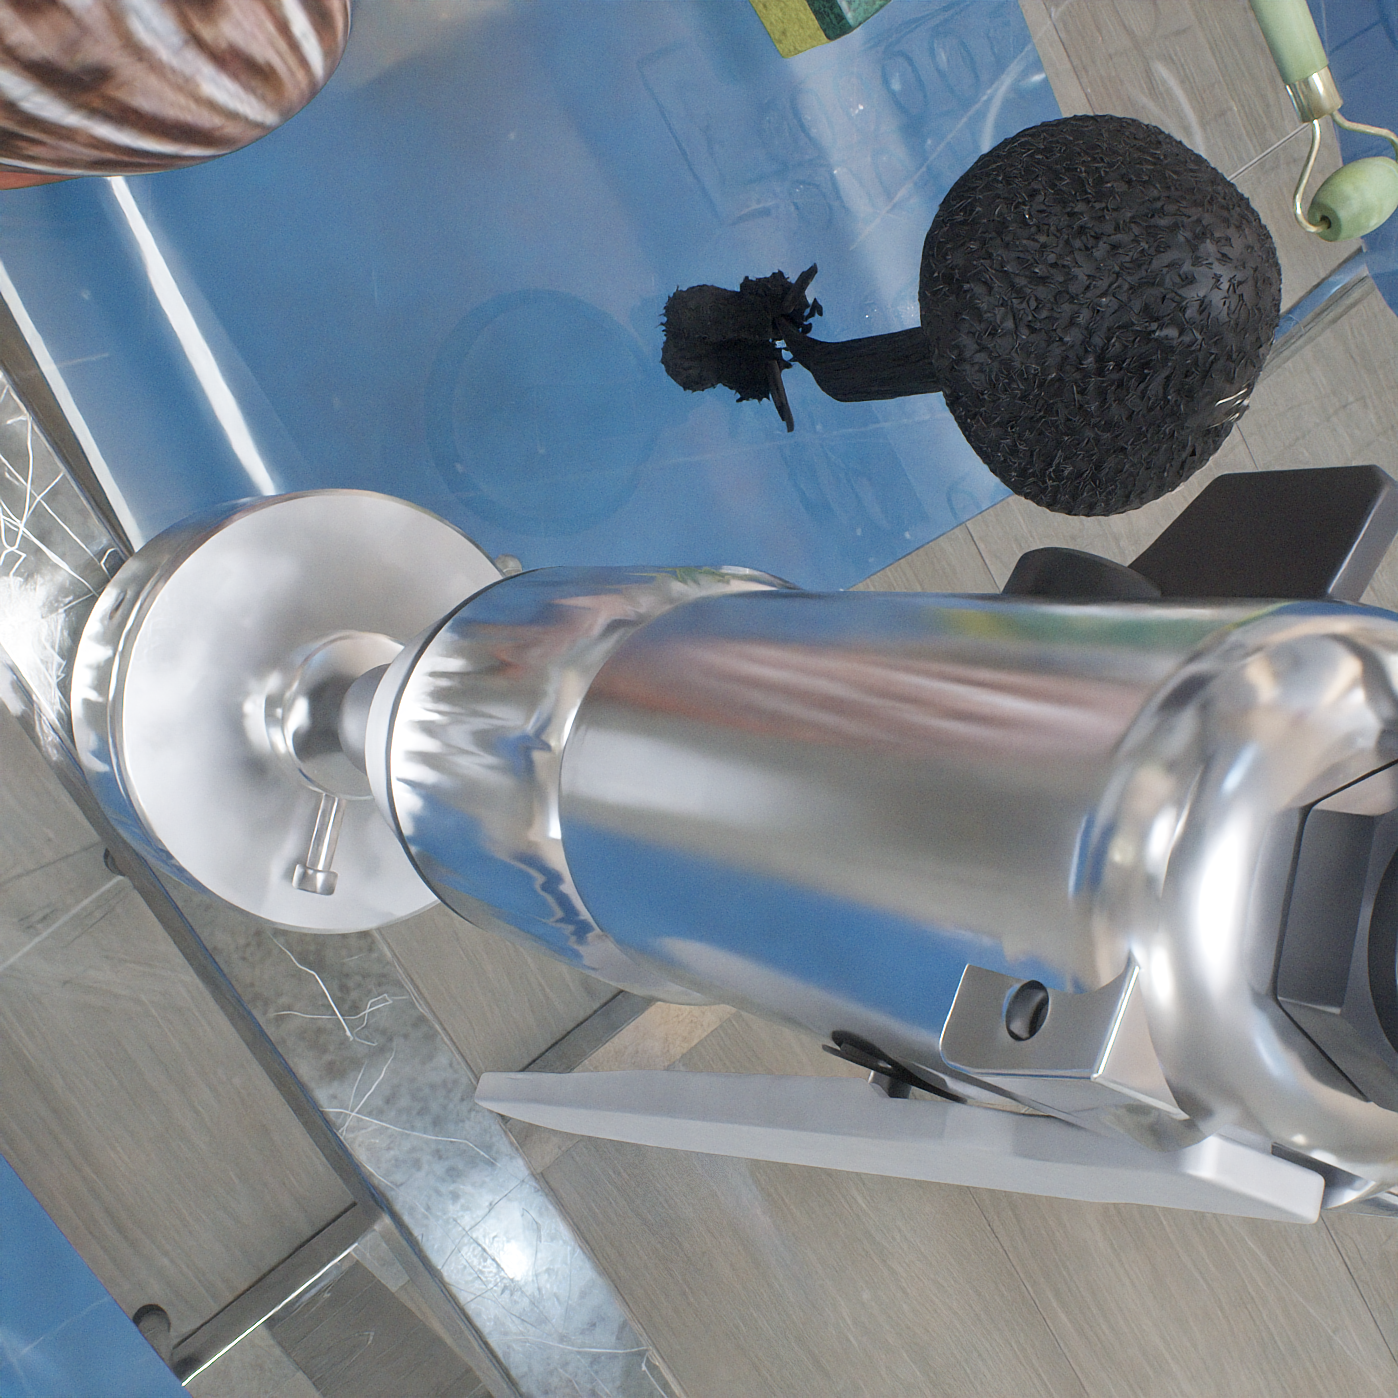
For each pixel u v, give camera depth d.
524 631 0.230
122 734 0.330
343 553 0.345
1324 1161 0.139
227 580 0.336
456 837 0.234
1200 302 0.294
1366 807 0.131
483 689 0.229
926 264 0.312
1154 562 0.181
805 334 0.409
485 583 0.357
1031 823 0.142
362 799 0.338
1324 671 0.137
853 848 0.161
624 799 0.198
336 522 0.344
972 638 0.163
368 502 0.346
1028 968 0.141
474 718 0.229
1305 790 0.135
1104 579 0.178
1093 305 0.297
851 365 0.378
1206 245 0.293
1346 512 0.164
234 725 0.338
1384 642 0.140
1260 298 0.298
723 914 0.183
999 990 0.144
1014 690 0.151
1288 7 0.463
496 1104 0.230
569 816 0.210
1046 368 0.303
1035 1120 0.153
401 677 0.258
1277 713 0.135
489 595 0.252
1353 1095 0.138
